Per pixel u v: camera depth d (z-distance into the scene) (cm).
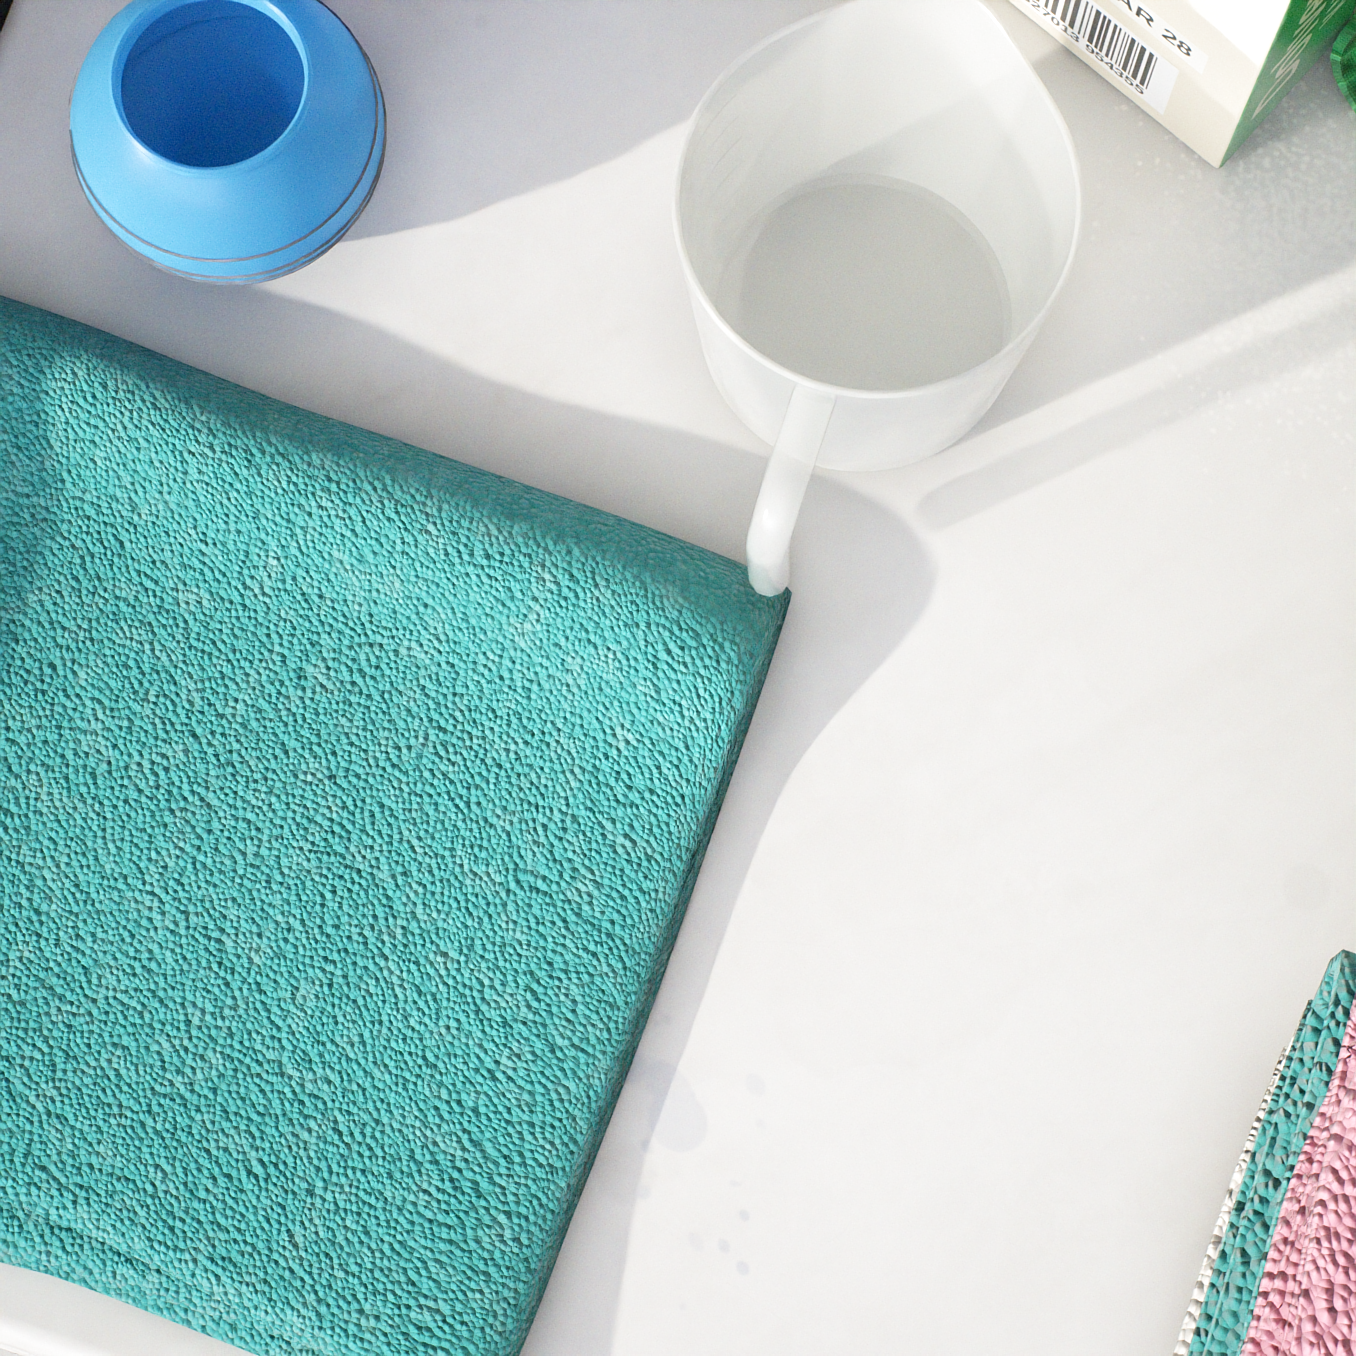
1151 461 79.8
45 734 77.5
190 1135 75.7
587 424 79.9
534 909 76.7
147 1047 76.2
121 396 78.1
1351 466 79.8
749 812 78.2
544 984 76.5
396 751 77.5
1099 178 81.0
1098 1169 76.7
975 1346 76.0
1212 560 79.3
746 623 77.3
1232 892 77.9
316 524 77.7
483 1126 75.9
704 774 77.3
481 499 77.8
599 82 81.5
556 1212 75.8
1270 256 80.7
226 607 78.0
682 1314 76.2
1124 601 79.2
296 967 76.6
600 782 77.2
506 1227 75.5
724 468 79.7
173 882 76.9
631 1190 76.7
